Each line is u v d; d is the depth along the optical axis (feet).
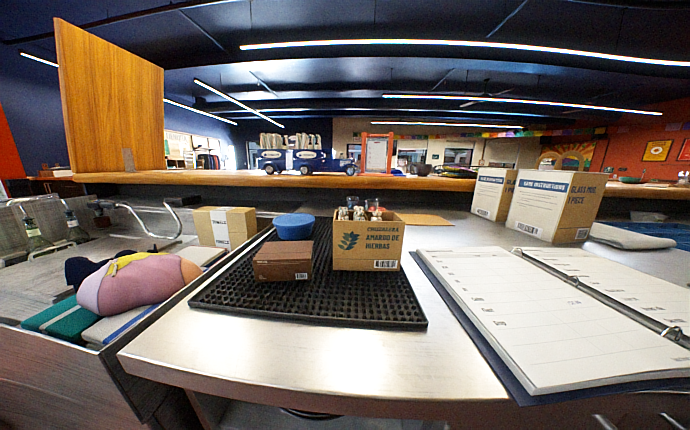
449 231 1.795
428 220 2.111
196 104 16.549
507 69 9.575
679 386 0.415
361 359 0.577
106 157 3.427
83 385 0.603
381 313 0.763
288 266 0.917
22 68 7.099
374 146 2.739
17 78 6.992
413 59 9.351
